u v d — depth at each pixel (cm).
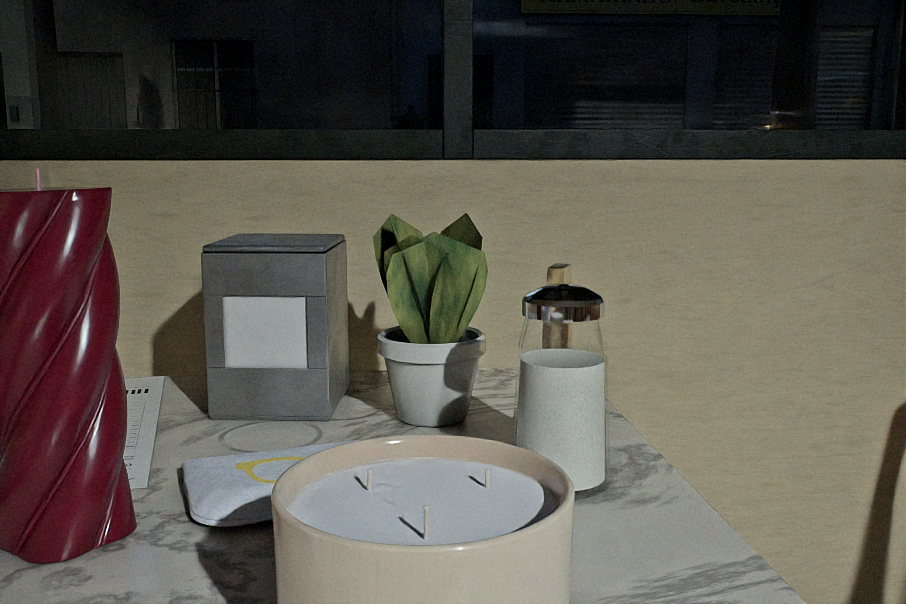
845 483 102.4
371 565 32.1
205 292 71.1
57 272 45.4
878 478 102.5
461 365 69.9
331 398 73.1
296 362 72.1
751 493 101.8
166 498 56.6
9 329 45.3
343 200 93.0
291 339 71.8
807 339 99.0
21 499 47.2
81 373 46.9
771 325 98.5
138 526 52.4
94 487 48.2
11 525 48.0
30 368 46.1
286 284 70.7
